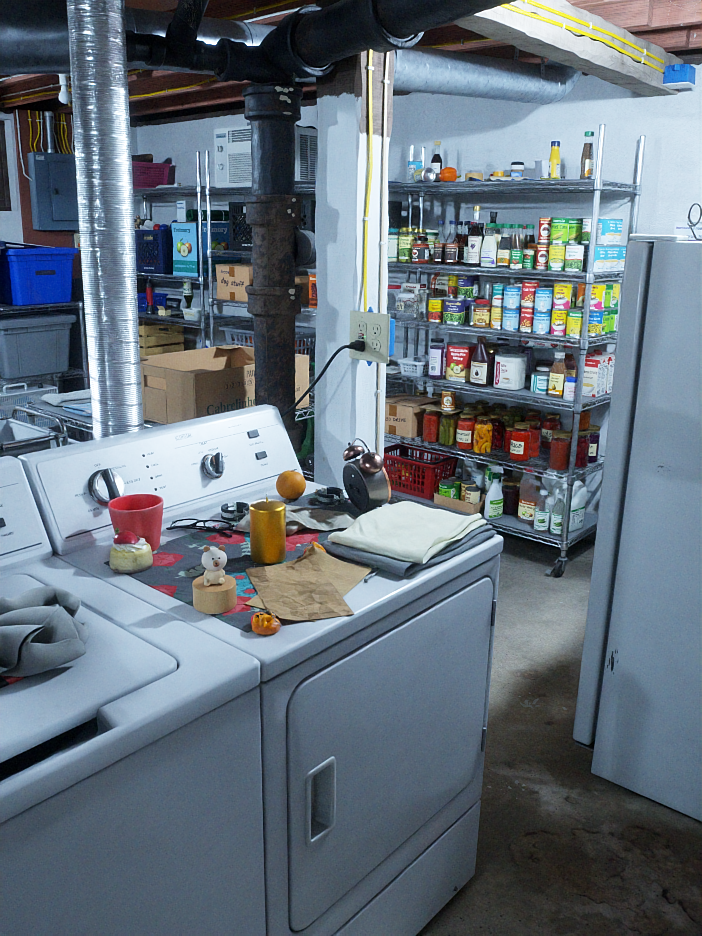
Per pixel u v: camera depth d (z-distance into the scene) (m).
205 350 2.679
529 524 3.875
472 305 3.826
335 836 1.417
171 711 1.056
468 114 4.085
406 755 1.551
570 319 3.445
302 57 1.867
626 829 2.128
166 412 2.322
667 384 1.949
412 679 1.510
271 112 2.003
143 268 5.333
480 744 1.794
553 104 3.784
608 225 3.402
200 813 1.142
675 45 3.167
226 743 1.155
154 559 1.529
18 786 0.900
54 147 5.374
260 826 1.253
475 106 4.050
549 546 4.064
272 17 2.938
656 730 2.156
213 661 1.167
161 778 1.070
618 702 2.216
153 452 1.743
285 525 1.522
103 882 1.027
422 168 3.861
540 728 2.567
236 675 1.140
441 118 4.191
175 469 1.769
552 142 3.435
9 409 4.895
